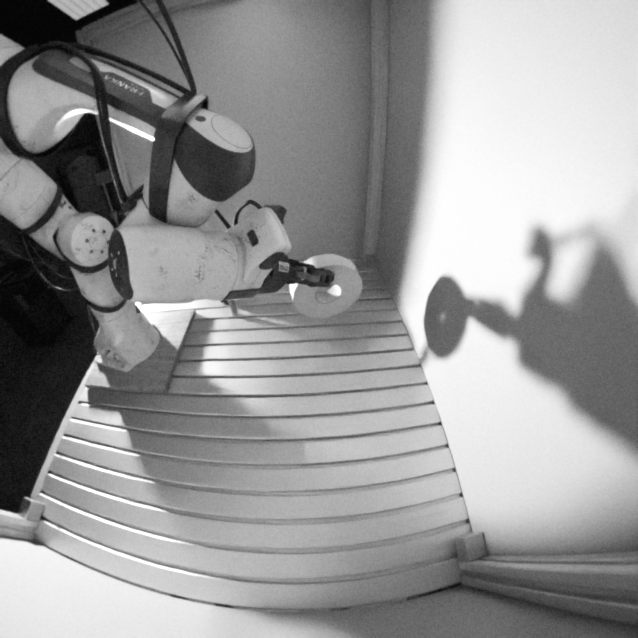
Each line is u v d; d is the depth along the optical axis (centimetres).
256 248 27.3
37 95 8.8
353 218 80.3
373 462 38.9
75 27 201.0
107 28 27.4
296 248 87.9
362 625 15.6
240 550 28.6
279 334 63.4
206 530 29.9
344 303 53.0
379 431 43.3
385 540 29.1
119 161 56.4
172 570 24.0
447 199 36.3
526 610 9.1
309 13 35.0
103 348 51.0
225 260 25.9
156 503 32.3
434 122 33.4
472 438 32.1
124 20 27.3
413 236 53.2
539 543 14.2
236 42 39.7
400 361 55.2
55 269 335.1
